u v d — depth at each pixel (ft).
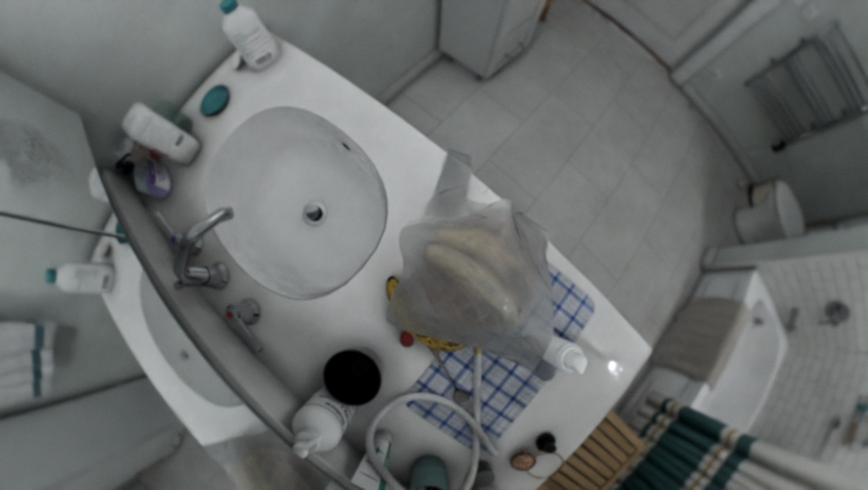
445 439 1.655
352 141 1.796
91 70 0.895
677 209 4.671
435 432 1.659
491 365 1.687
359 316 1.710
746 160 4.538
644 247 4.607
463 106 4.765
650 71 4.923
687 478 2.093
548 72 4.849
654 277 4.568
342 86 1.821
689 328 4.010
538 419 1.666
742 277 3.457
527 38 4.264
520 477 1.632
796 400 2.301
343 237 2.330
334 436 1.184
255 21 1.408
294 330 1.699
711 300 3.872
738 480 1.466
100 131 1.256
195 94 1.828
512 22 3.365
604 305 1.722
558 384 1.684
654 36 4.538
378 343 1.699
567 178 4.683
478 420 1.618
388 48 3.601
